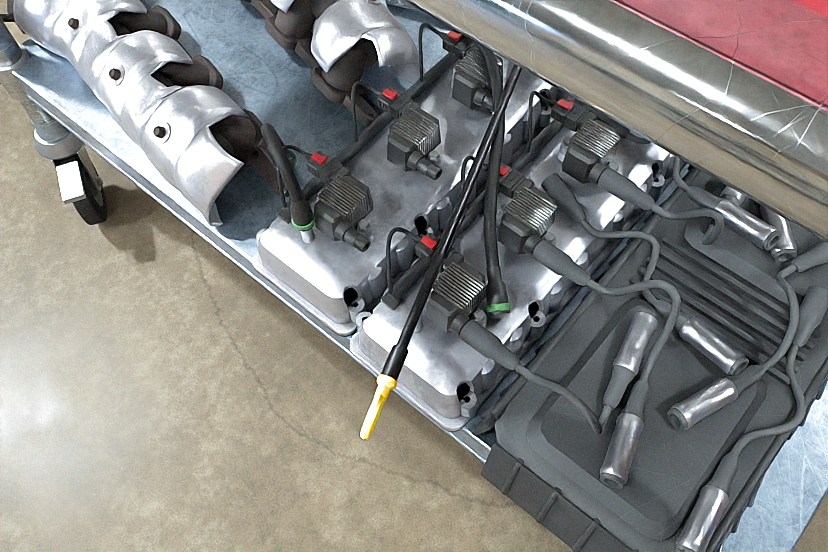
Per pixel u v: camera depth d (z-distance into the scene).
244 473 1.047
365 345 0.769
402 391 0.769
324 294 0.779
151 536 1.011
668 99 0.188
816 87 0.177
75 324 1.166
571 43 0.198
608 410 0.672
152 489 1.040
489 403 0.770
